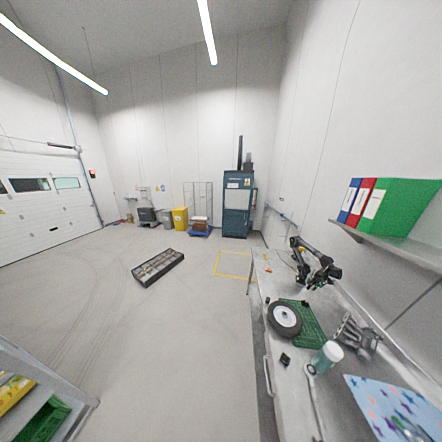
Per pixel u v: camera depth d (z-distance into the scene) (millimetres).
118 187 4622
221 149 3349
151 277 1921
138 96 3233
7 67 2030
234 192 3110
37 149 2525
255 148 3158
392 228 502
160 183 4160
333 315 688
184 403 808
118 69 3034
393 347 486
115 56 2681
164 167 3909
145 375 949
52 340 1110
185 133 3383
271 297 836
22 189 4356
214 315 1493
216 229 4301
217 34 2329
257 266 1162
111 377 913
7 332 1138
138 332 1278
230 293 1809
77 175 3398
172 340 1223
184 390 876
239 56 2462
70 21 1994
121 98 3340
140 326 1340
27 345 1049
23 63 2169
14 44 2086
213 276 2148
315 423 340
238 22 2099
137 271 2057
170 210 4101
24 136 2295
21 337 1105
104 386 857
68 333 1191
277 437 568
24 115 2250
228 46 2423
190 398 835
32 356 978
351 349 520
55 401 633
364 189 561
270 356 542
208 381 932
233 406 796
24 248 2421
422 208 443
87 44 2169
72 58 2598
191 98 3009
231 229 3529
